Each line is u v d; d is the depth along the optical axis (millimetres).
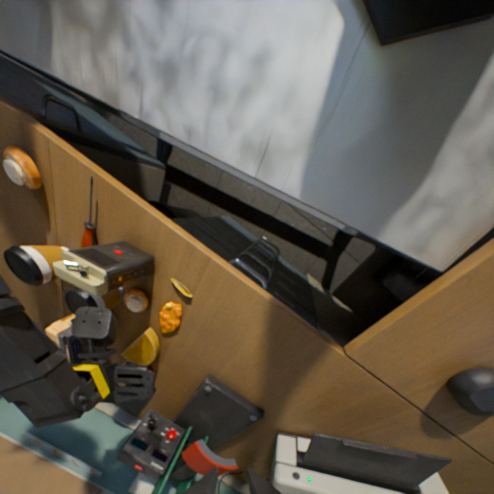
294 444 534
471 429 386
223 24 217
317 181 268
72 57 267
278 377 453
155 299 424
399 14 181
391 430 447
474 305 271
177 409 673
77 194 340
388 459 392
